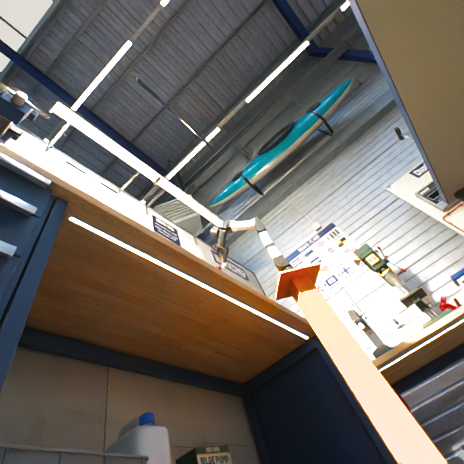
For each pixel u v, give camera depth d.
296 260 3.385
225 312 1.262
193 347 1.354
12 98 0.710
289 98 5.188
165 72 5.897
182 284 1.096
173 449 1.142
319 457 1.294
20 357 0.985
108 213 0.850
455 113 0.972
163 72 5.891
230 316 1.288
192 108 6.361
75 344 1.107
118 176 6.796
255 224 1.663
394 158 3.282
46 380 0.991
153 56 5.764
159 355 1.323
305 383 1.504
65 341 1.087
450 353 1.930
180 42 5.694
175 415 1.265
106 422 1.033
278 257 1.427
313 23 5.884
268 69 6.134
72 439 0.919
